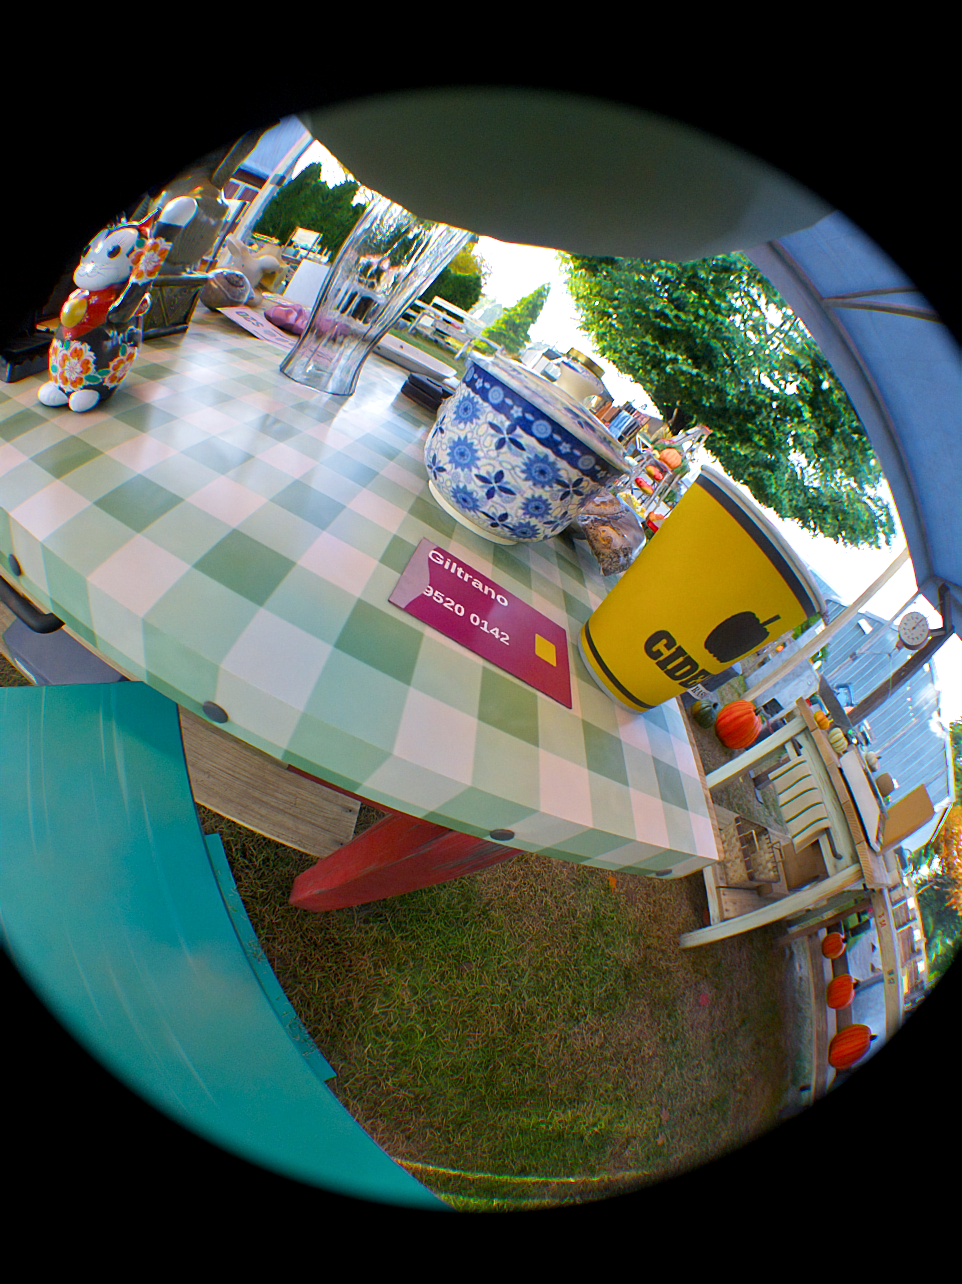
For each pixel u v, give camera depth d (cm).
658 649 16.4
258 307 34.2
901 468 120.6
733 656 15.4
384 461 21.1
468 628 15.4
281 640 10.1
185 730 51.7
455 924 75.9
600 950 88.2
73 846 8.2
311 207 683.5
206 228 10.5
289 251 364.5
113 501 8.4
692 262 361.5
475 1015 61.3
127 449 9.8
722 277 366.3
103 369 8.1
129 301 6.4
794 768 97.4
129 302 6.4
